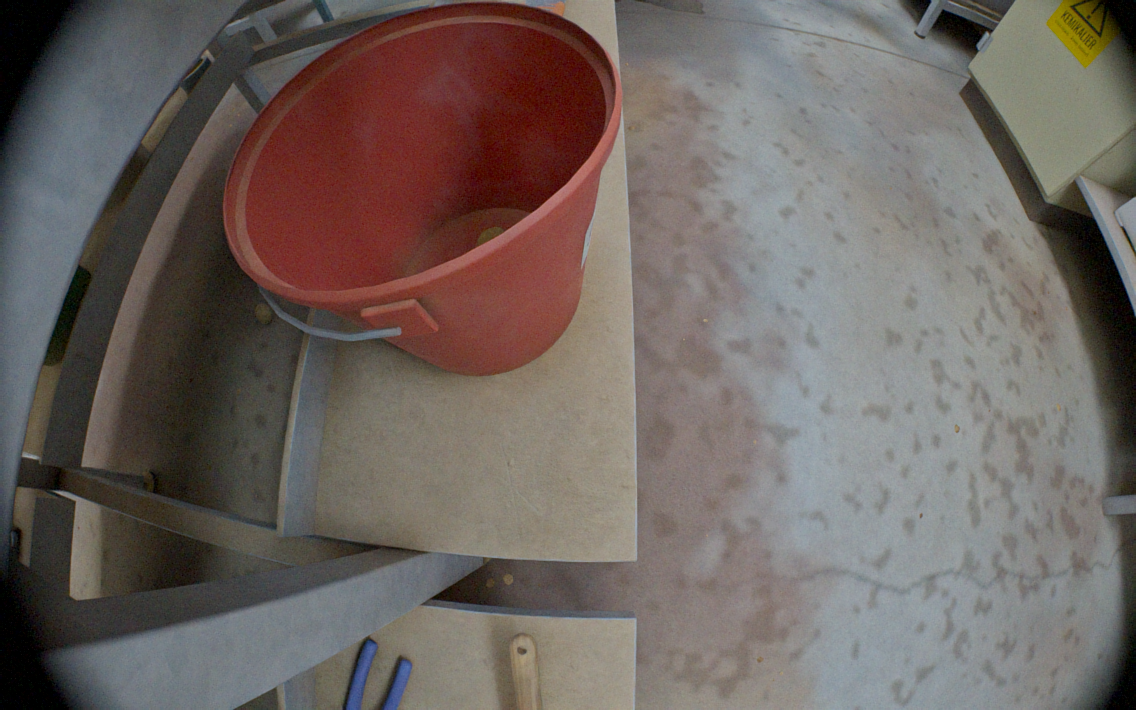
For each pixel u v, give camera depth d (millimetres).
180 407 675
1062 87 564
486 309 245
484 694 316
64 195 65
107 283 462
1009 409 636
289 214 265
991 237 774
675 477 629
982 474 600
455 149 388
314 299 174
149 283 786
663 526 606
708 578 577
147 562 565
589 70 246
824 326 702
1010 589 521
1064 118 585
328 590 205
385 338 282
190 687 96
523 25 260
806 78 938
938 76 995
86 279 469
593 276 448
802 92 916
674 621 558
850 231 769
